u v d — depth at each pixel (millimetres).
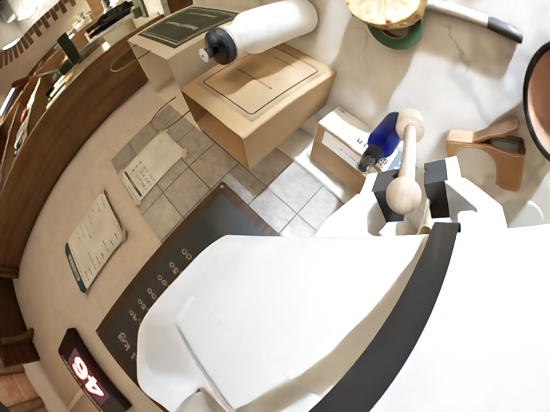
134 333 365
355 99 330
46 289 365
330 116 362
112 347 341
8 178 224
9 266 280
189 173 505
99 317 380
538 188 123
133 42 264
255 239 84
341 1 177
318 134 382
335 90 346
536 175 120
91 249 426
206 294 71
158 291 404
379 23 138
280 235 458
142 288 402
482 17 60
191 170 507
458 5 75
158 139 531
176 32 259
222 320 54
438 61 161
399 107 272
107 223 452
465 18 79
